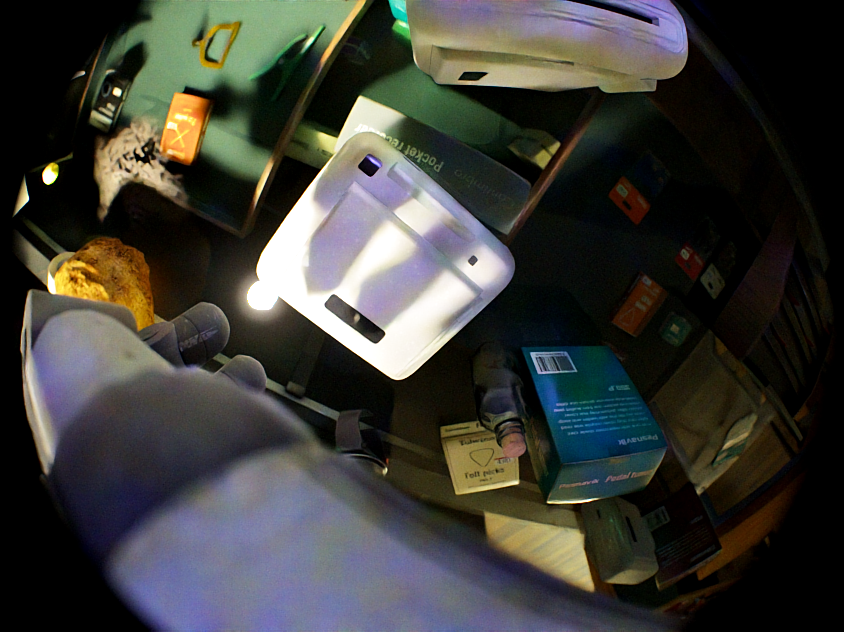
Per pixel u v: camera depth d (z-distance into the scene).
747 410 1.707
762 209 1.119
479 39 0.105
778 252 0.232
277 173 0.691
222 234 0.555
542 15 0.095
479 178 0.342
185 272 0.433
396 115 0.314
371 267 0.213
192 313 0.139
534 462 0.248
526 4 0.093
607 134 0.439
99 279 0.198
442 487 0.408
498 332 0.585
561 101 0.620
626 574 0.307
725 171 1.066
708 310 0.566
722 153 1.033
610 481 0.210
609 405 0.238
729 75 0.206
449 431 0.340
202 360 0.138
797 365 0.272
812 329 0.290
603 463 0.199
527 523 2.073
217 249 0.516
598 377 0.266
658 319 0.575
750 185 1.077
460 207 0.217
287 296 0.222
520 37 0.103
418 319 0.228
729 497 2.289
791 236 0.218
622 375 0.268
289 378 0.404
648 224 0.497
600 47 0.100
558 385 0.260
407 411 0.500
